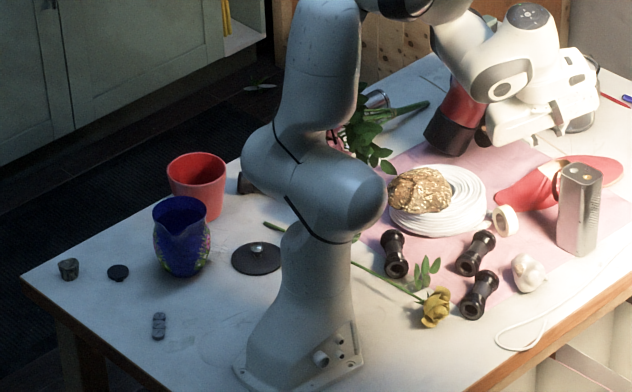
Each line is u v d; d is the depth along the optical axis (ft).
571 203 9.104
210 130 15.681
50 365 13.008
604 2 15.643
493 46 8.639
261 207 9.759
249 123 15.761
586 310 8.986
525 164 10.042
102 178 15.078
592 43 15.993
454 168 9.712
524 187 9.751
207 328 8.867
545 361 10.659
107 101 15.224
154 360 8.667
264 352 8.385
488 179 9.924
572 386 10.580
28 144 14.756
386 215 9.656
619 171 9.878
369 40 15.203
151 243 9.501
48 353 13.126
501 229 9.454
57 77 14.662
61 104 14.833
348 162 7.879
